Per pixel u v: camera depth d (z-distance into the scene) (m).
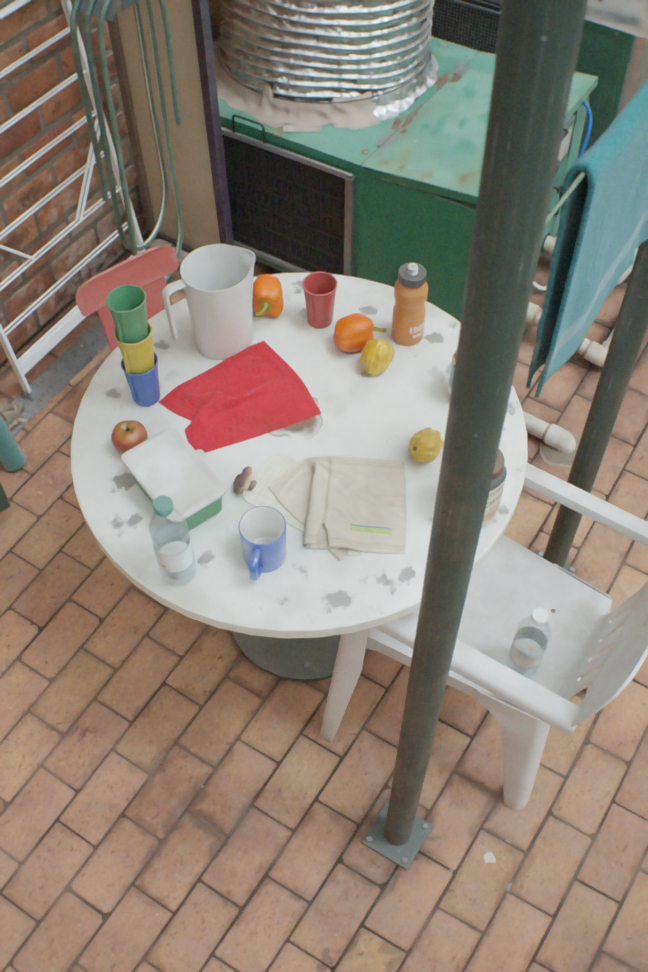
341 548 1.760
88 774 2.265
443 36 3.421
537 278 3.262
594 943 2.026
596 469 2.164
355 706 2.368
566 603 2.053
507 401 0.981
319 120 2.843
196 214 3.136
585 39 3.121
